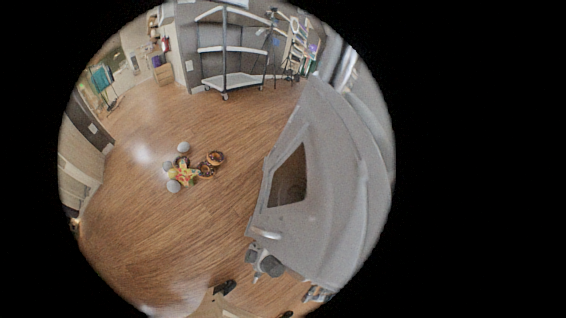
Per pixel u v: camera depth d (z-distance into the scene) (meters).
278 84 1.277
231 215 0.433
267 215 0.246
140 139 0.664
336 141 0.079
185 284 0.233
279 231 0.151
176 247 0.344
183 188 0.490
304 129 0.192
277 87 1.182
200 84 0.938
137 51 1.054
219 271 0.294
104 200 0.387
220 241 0.374
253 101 0.883
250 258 0.197
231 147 0.609
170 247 0.339
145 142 0.644
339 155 0.072
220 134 0.658
